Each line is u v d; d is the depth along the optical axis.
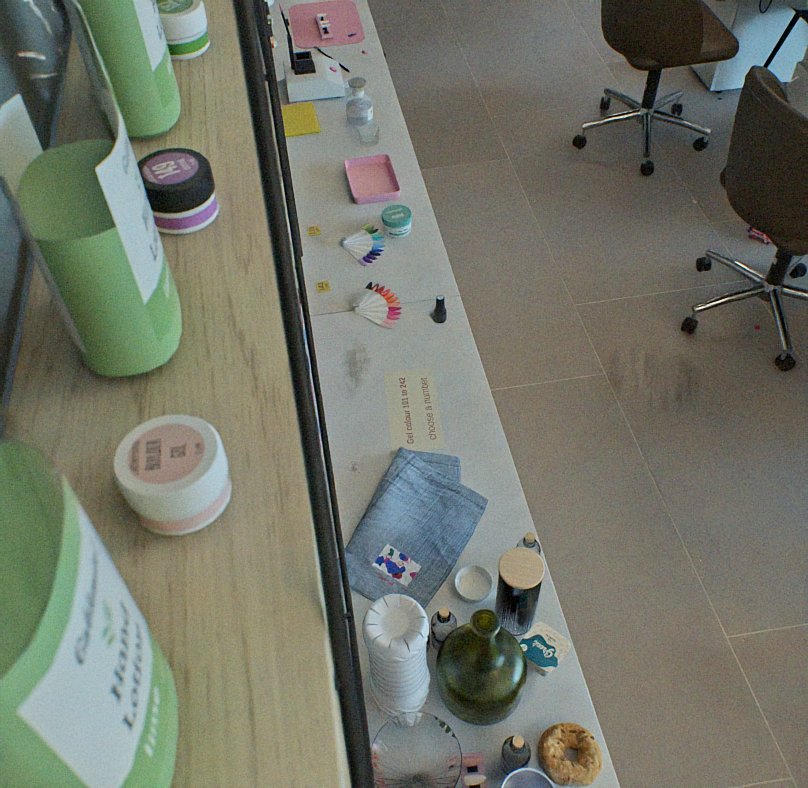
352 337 1.775
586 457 2.488
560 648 1.258
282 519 0.310
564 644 1.262
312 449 0.276
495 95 3.841
